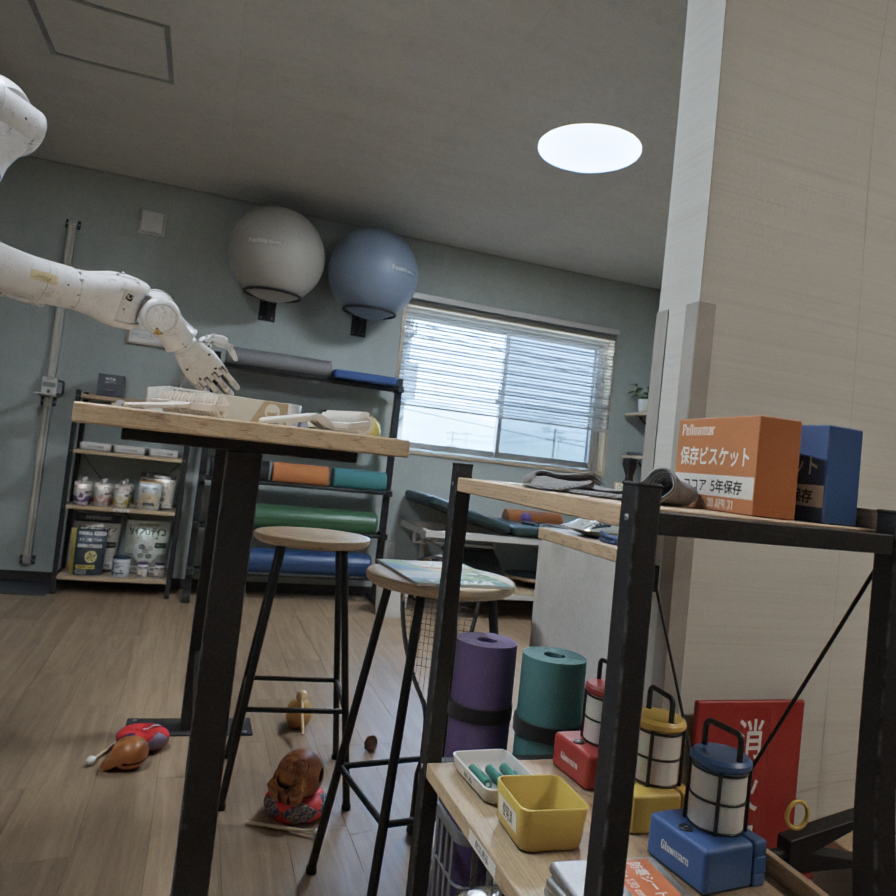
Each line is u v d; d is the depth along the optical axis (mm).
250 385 4490
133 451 4022
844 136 1173
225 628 1256
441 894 1148
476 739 1226
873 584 716
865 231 1185
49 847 1574
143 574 4055
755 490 708
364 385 4432
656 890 688
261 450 1283
